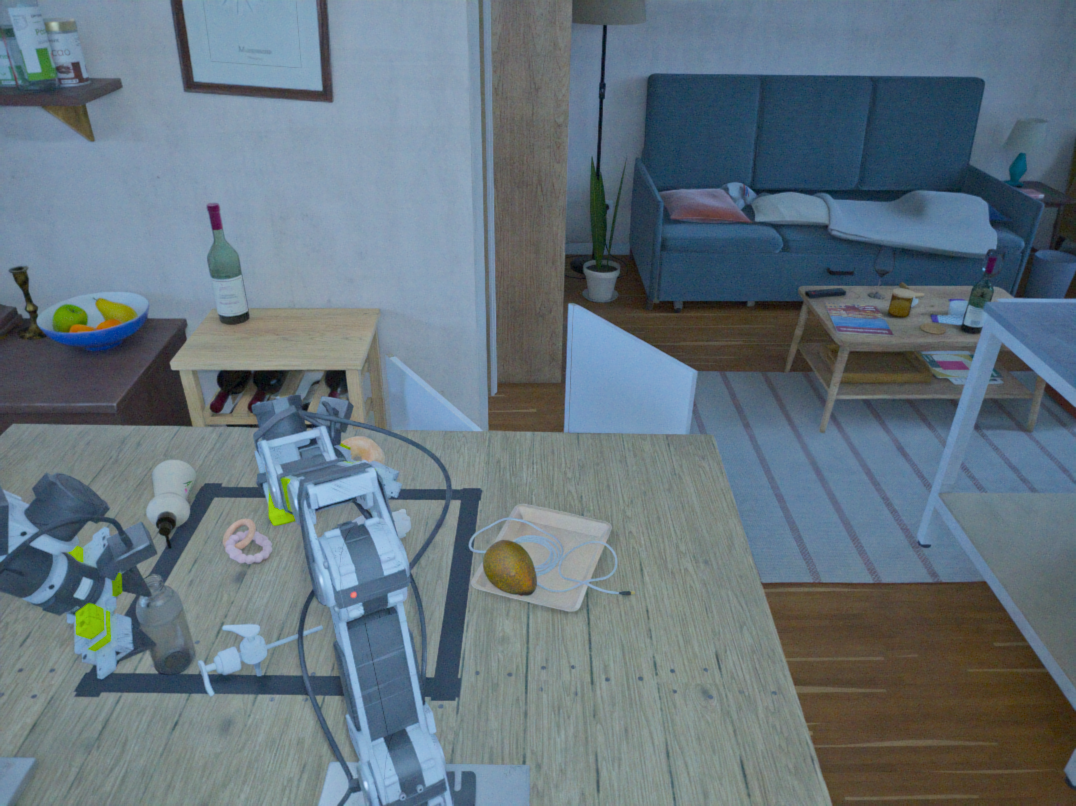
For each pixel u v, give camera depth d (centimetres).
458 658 117.4
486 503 148.8
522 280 339.0
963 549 269.9
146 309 201.2
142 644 96.3
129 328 196.2
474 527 142.8
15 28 164.0
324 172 200.4
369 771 81.1
